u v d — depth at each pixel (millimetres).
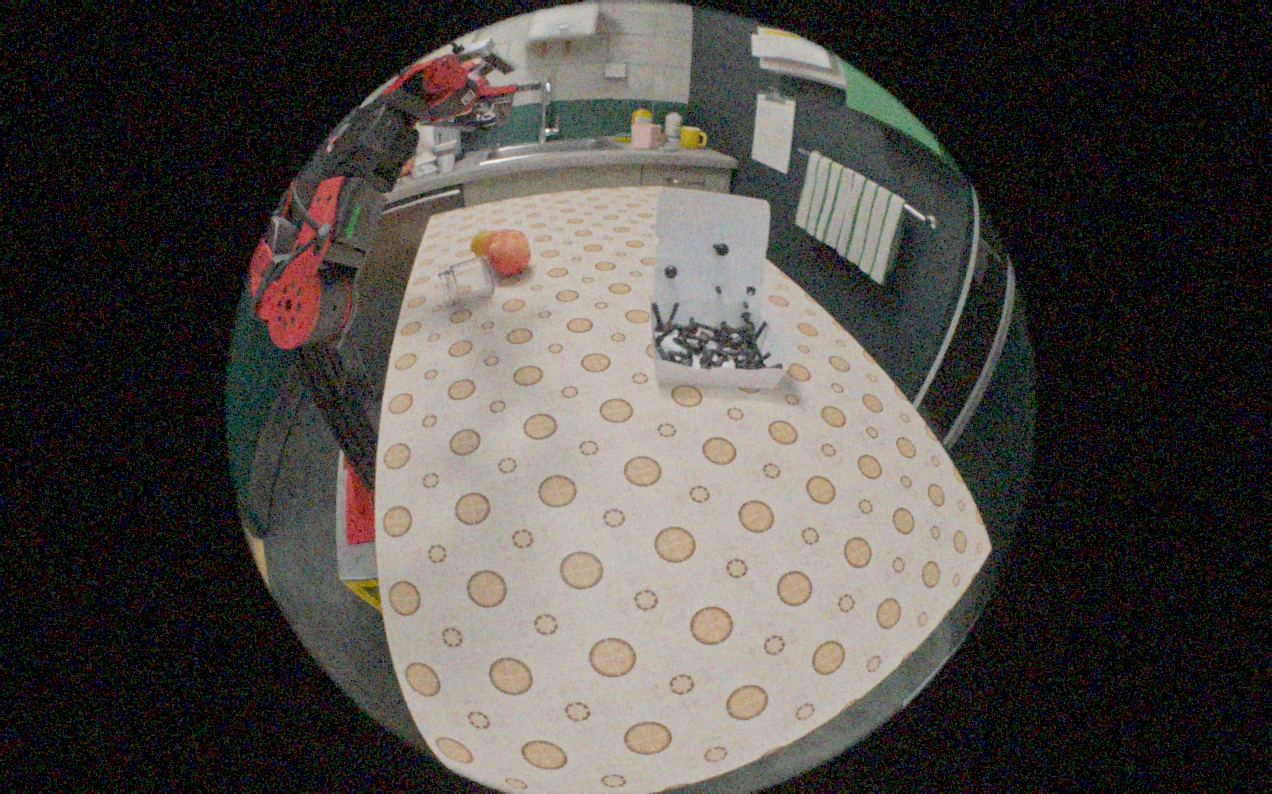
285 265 146
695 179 1356
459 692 241
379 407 1554
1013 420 969
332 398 500
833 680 254
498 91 274
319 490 1213
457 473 404
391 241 1128
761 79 932
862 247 804
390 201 1019
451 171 1095
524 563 342
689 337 560
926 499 395
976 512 369
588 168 1228
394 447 419
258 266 154
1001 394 1068
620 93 1382
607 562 349
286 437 1339
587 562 348
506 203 1021
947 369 1534
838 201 822
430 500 377
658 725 238
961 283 598
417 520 359
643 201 1035
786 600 322
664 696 260
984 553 315
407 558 327
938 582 308
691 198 513
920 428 482
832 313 1065
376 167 205
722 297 577
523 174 1174
